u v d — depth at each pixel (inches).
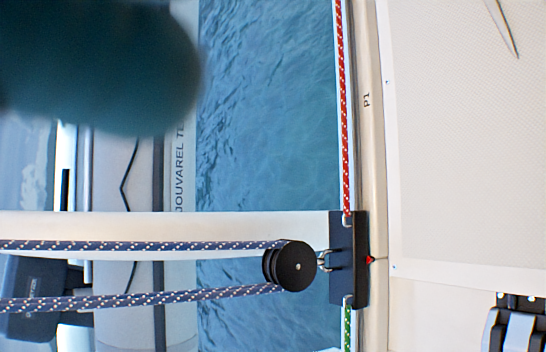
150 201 50.40
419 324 20.22
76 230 24.54
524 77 14.13
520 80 14.29
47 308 15.28
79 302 15.97
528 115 14.01
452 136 17.25
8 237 25.13
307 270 20.25
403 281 21.47
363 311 22.54
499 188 15.10
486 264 15.41
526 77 14.06
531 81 13.87
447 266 17.20
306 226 30.27
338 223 22.80
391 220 20.42
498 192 15.13
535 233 13.60
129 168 49.30
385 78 21.11
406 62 19.73
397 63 20.28
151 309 49.11
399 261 19.78
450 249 17.08
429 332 19.59
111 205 50.07
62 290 65.30
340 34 22.56
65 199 67.60
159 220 25.73
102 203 50.66
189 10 56.92
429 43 18.41
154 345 48.74
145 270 49.33
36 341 61.50
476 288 15.79
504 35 14.62
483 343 14.66
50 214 25.55
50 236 24.51
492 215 15.33
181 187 53.48
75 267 70.19
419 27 18.94
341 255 22.43
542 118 13.49
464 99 16.69
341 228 22.55
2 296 59.46
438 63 17.95
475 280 15.86
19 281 60.47
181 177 53.60
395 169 20.33
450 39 17.31
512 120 14.64
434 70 18.16
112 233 24.68
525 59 14.06
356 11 24.00
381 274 22.03
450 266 17.06
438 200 17.82
